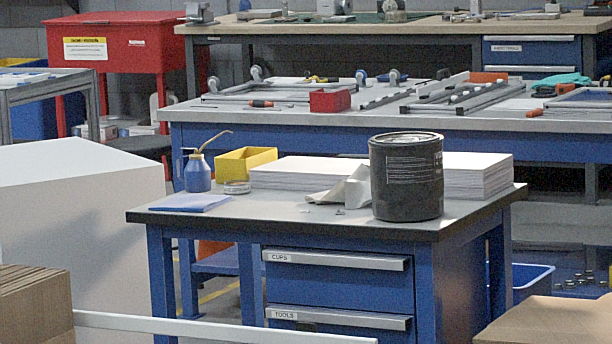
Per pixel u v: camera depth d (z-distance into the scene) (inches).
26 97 279.39
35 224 195.36
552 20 340.71
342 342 117.69
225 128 262.67
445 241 168.74
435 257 166.34
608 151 233.10
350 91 270.81
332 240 171.16
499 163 178.67
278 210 176.62
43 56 432.65
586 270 249.33
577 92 250.48
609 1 344.50
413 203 166.18
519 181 367.22
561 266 255.36
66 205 196.68
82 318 128.49
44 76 291.18
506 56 340.52
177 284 294.85
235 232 176.67
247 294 199.29
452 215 169.30
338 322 171.24
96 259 199.32
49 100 413.63
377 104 255.45
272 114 256.02
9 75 292.32
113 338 201.78
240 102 266.42
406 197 165.98
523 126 236.60
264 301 280.12
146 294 202.82
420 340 168.21
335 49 391.36
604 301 174.10
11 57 437.72
